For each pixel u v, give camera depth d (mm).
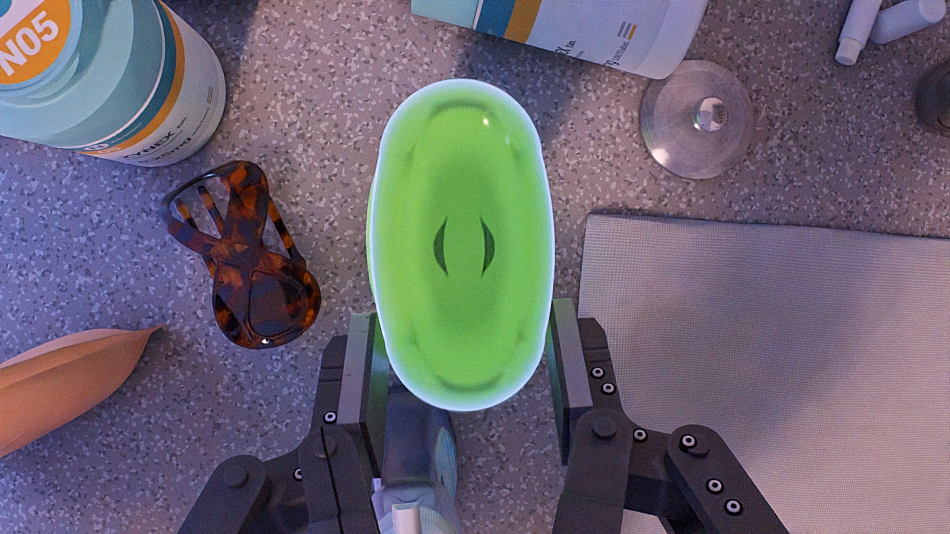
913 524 431
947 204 429
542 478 417
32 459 393
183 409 398
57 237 387
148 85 282
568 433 164
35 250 387
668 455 147
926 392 429
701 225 410
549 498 418
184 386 398
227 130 392
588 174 410
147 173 390
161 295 394
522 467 416
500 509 416
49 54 241
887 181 425
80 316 391
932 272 425
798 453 424
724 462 143
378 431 174
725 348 416
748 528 132
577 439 150
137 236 391
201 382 398
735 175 417
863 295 422
